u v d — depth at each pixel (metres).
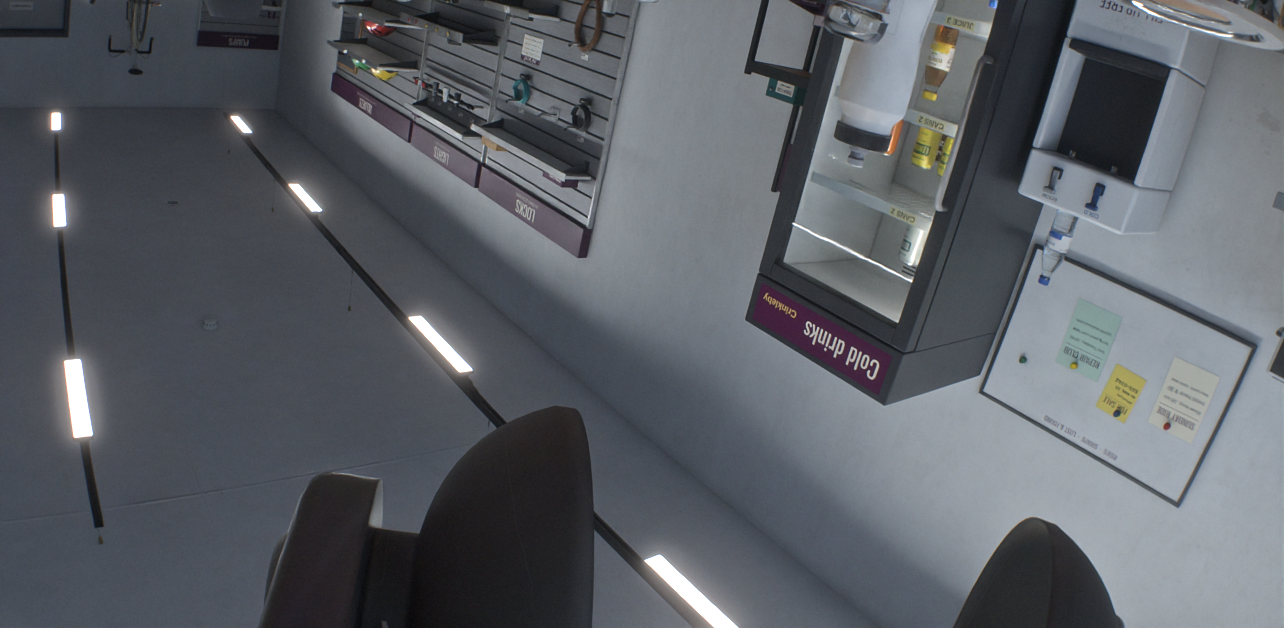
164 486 2.719
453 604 0.057
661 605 2.831
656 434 3.870
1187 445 2.055
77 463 2.663
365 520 0.062
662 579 2.442
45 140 5.931
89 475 2.271
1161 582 2.123
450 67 5.132
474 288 5.127
